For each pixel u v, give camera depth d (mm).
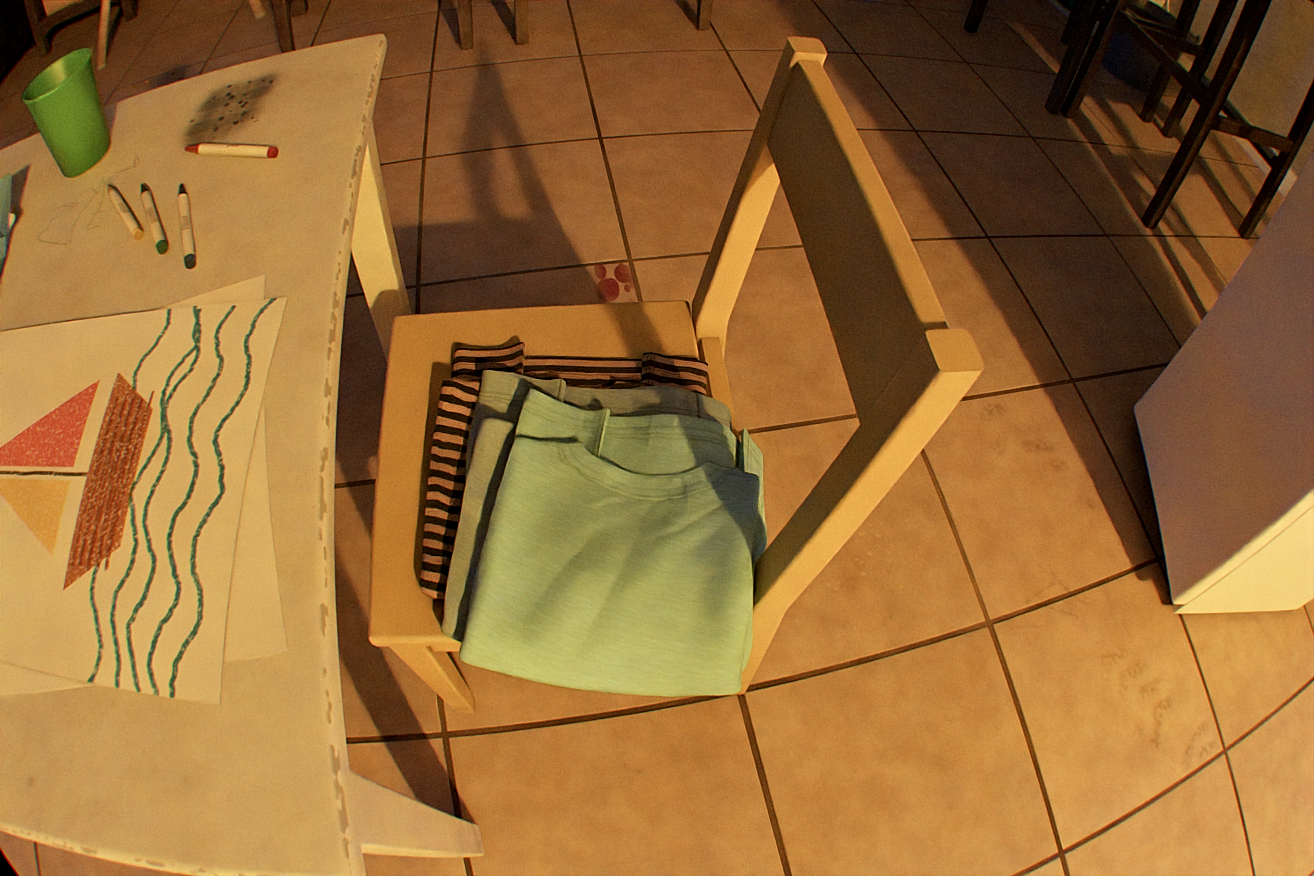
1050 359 1046
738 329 1014
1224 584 717
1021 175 1328
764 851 632
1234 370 711
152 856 189
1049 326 1087
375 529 502
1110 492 915
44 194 405
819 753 697
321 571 280
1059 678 755
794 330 1023
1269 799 635
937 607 803
